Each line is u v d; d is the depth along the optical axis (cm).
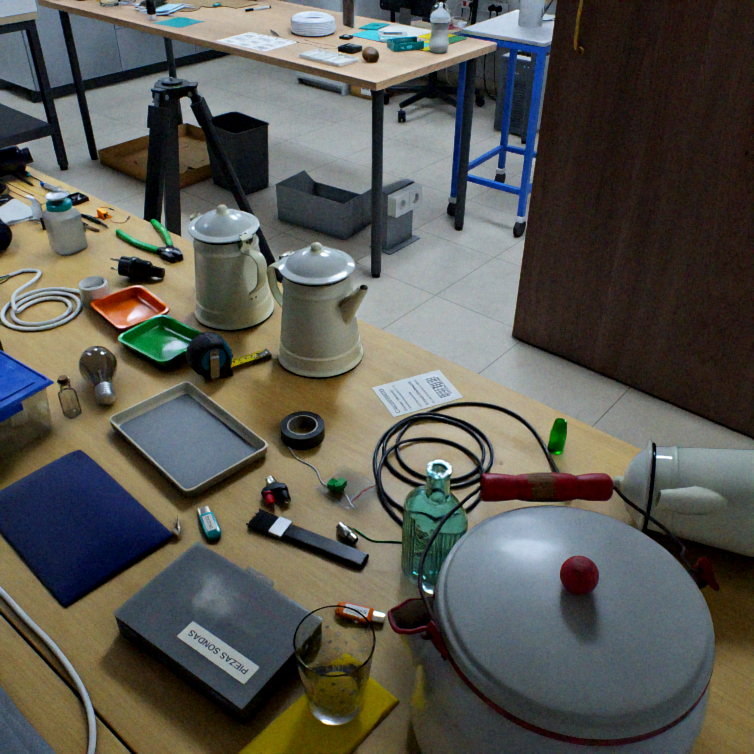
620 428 225.1
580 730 54.3
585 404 234.1
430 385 115.9
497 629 59.3
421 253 313.1
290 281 110.4
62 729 72.3
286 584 86.0
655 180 205.8
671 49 188.4
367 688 75.7
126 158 394.2
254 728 72.5
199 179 370.5
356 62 264.2
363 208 325.9
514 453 103.9
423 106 468.7
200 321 129.0
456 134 320.2
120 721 73.0
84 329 127.7
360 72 254.2
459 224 328.1
